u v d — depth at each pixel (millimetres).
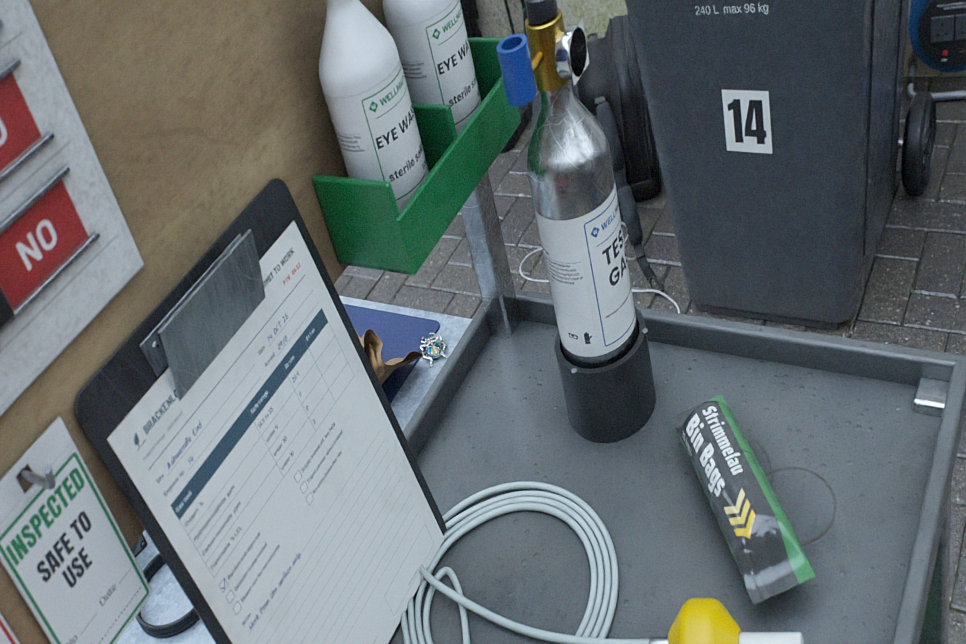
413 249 806
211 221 735
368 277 2994
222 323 728
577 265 862
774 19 1914
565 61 785
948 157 2576
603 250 860
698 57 2043
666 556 841
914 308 2246
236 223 752
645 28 2069
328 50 773
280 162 790
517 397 1032
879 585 767
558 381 1030
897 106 2316
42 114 608
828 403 904
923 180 2441
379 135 790
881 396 892
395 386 1203
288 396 784
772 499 786
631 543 861
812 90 1955
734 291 2341
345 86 771
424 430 1022
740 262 2284
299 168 809
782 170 2090
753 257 2257
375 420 857
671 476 899
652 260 2642
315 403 805
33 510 630
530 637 826
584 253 856
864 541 797
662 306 2503
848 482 840
